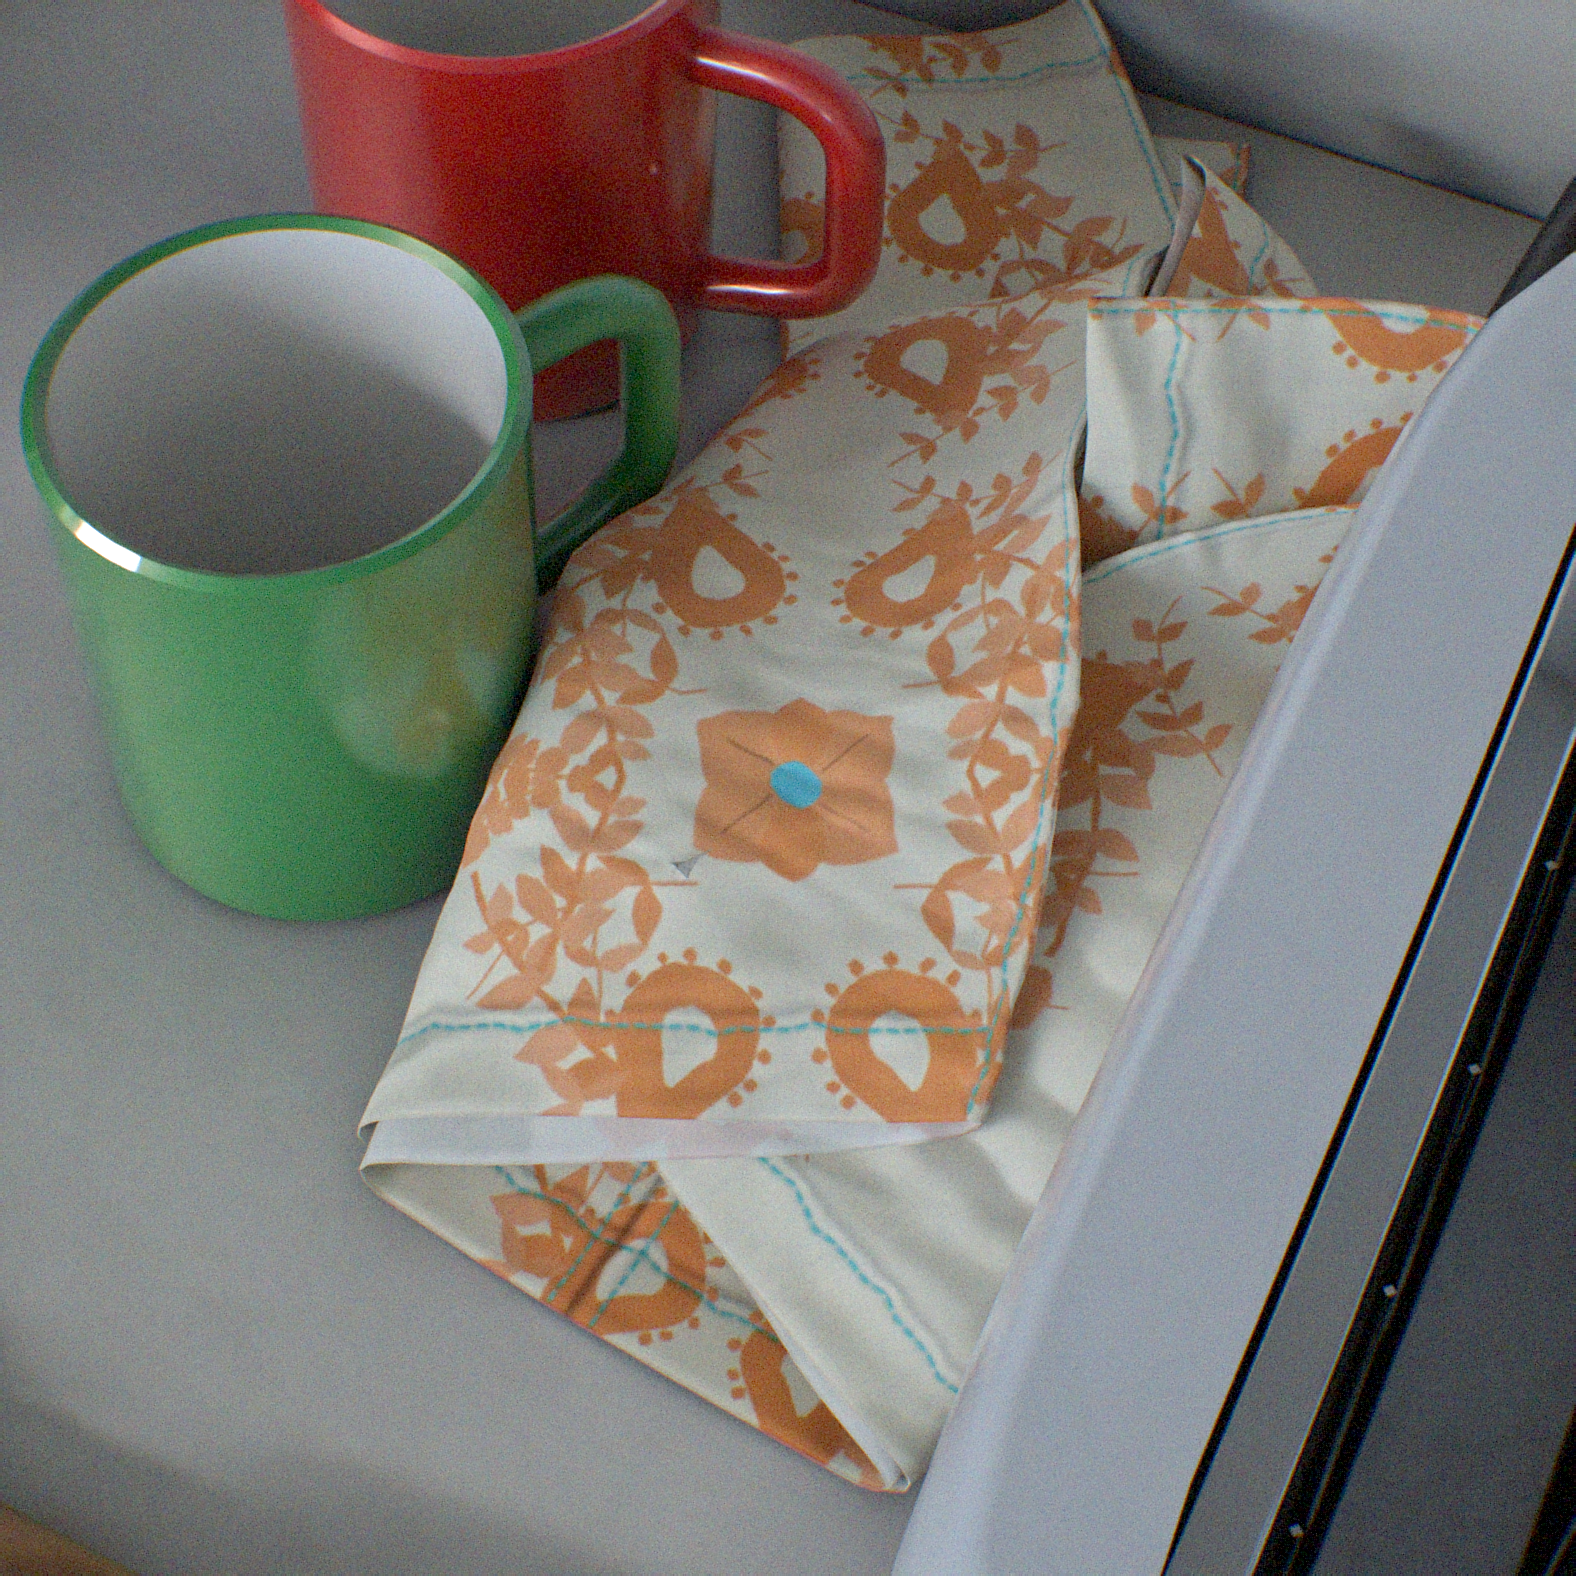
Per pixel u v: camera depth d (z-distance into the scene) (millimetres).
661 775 553
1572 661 383
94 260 677
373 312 564
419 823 567
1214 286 626
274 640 516
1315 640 389
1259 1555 321
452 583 525
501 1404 535
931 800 547
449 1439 531
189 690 530
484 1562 520
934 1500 336
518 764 559
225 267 555
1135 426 561
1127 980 541
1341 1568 395
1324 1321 335
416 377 572
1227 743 565
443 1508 525
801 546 585
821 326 657
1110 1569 320
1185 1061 353
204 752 544
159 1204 554
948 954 542
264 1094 567
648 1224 550
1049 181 684
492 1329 543
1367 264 684
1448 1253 420
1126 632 569
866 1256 535
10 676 616
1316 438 564
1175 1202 343
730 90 598
